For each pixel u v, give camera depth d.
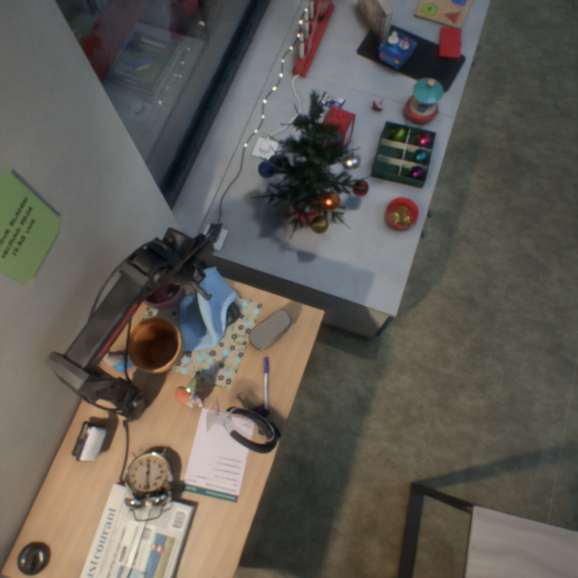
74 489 1.230
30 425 1.100
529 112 2.445
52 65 0.809
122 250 1.255
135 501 1.132
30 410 1.080
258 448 1.135
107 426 1.276
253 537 1.881
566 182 2.326
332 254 1.746
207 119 1.857
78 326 1.164
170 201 1.764
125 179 1.155
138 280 0.908
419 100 1.793
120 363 1.276
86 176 1.000
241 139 1.893
